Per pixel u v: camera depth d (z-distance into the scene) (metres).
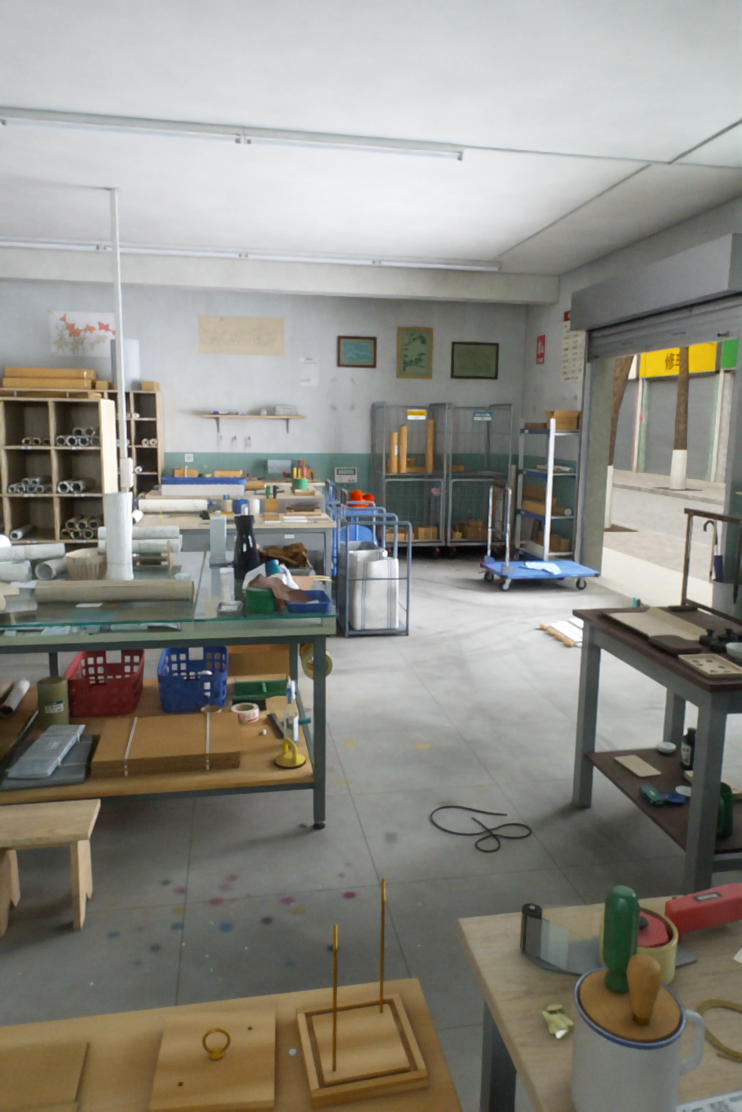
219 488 5.620
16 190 5.173
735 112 3.731
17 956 2.082
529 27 2.960
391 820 2.822
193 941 2.151
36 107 3.787
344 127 3.989
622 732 3.663
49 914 2.260
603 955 0.710
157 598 2.649
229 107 3.755
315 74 3.386
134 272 7.121
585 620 2.779
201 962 2.069
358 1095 0.767
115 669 3.637
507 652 4.925
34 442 4.715
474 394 8.764
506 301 7.900
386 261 7.044
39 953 2.095
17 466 4.956
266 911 2.288
